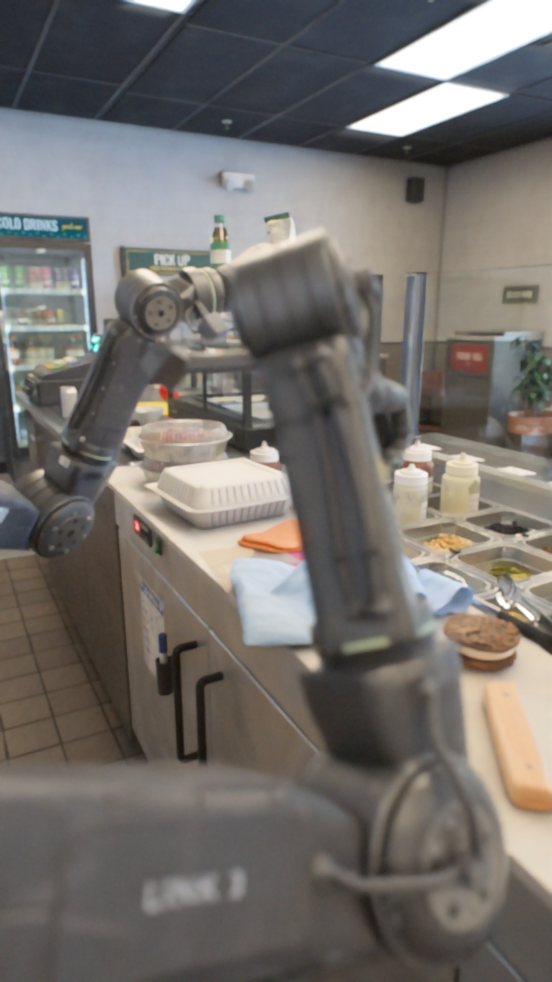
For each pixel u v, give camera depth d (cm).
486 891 29.0
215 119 507.2
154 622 141.7
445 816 28.7
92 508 81.4
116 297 74.0
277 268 33.5
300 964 24.9
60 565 271.5
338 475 32.5
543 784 49.0
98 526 186.5
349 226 635.0
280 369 33.7
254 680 94.9
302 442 33.1
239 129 534.8
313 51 375.8
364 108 481.1
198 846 23.5
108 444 78.6
